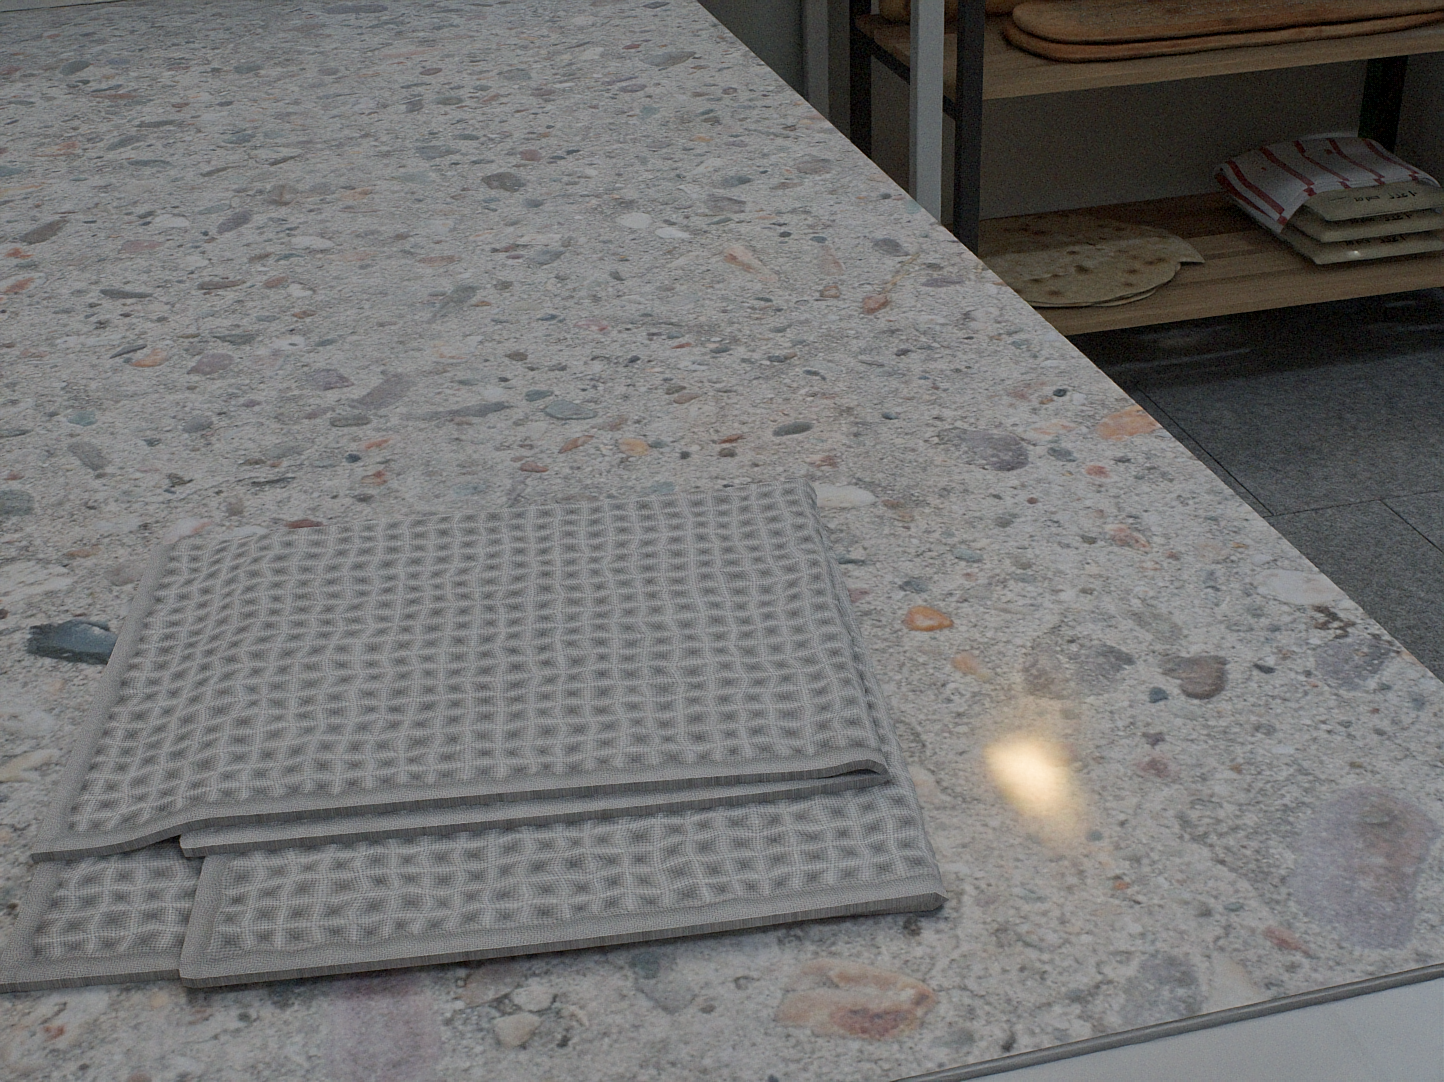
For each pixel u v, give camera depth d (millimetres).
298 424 696
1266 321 2570
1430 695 497
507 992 410
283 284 838
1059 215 2502
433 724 487
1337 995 401
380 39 1283
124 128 1101
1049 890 432
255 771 471
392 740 481
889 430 665
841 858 437
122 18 1392
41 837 461
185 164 1024
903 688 513
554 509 595
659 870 437
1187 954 410
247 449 678
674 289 807
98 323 805
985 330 746
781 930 424
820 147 992
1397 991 401
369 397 716
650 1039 395
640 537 576
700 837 447
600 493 631
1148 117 2600
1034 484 621
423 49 1249
